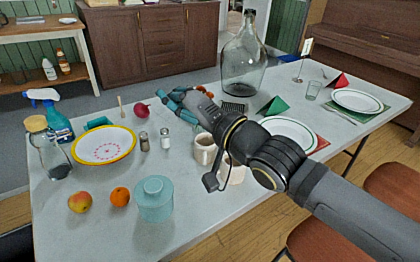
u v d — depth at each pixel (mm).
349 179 1814
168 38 2800
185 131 1002
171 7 2630
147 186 632
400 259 223
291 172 294
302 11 3281
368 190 1169
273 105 1119
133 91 2733
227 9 4878
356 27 2452
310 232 972
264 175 297
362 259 896
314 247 922
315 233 970
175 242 619
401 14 2116
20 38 1976
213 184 324
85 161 769
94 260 573
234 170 738
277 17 3658
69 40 2630
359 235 246
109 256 582
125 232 633
